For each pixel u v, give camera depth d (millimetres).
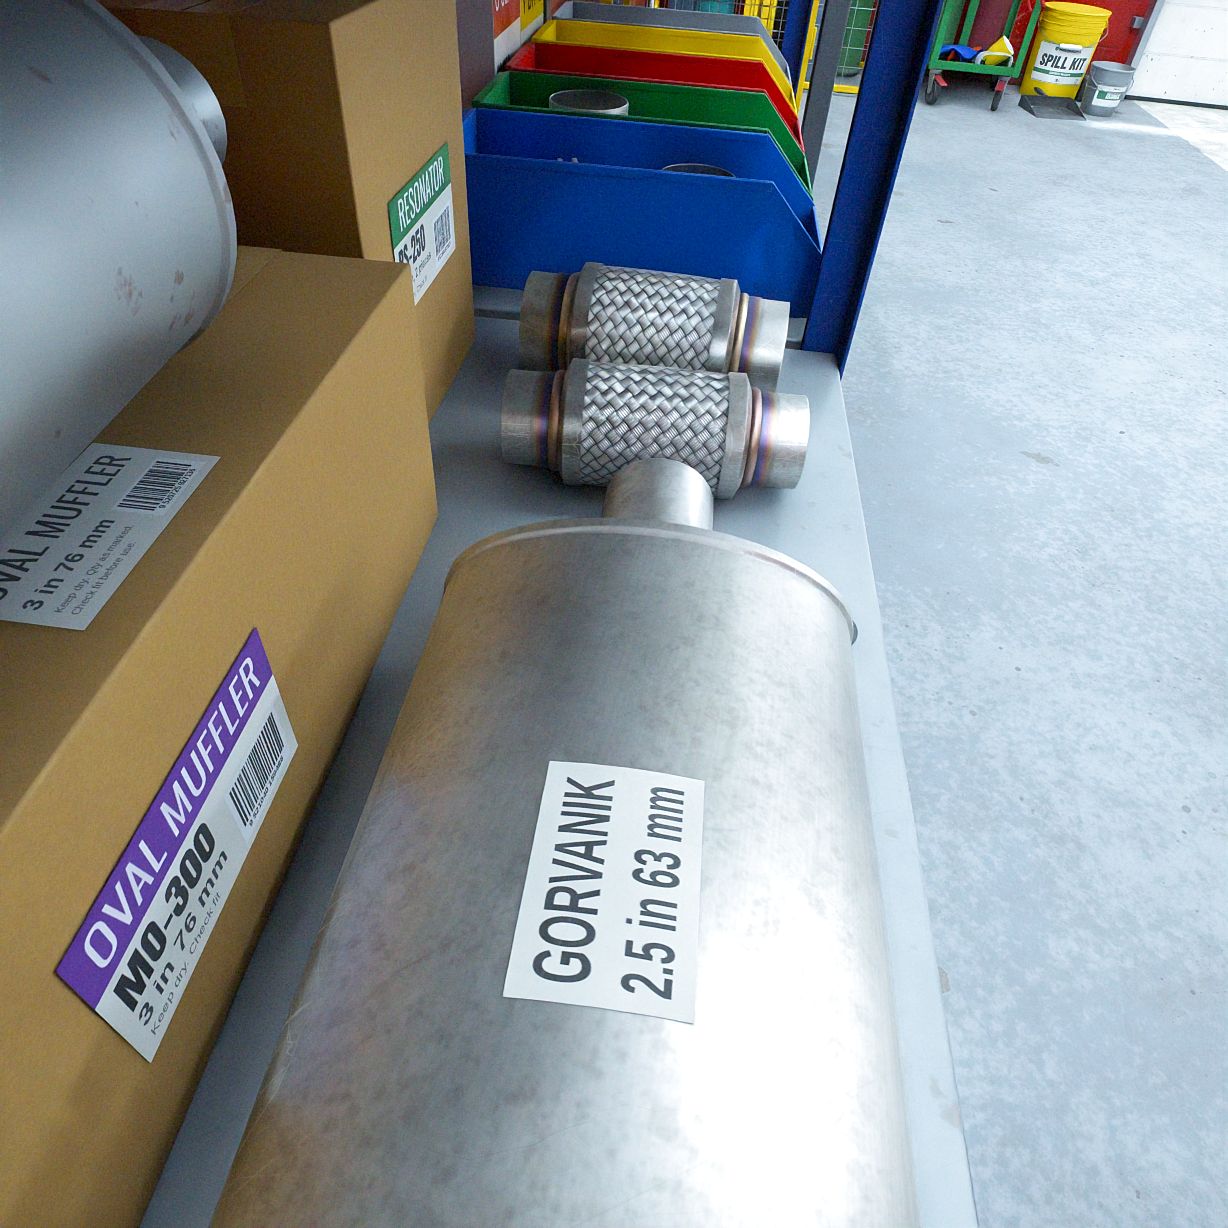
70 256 227
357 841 299
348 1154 209
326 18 396
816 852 282
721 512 575
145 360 276
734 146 834
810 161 1528
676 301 609
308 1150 214
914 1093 319
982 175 3069
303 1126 220
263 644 320
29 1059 212
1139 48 3943
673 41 1198
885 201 633
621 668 318
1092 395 1907
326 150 430
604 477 556
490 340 736
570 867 258
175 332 293
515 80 962
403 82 489
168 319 282
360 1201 200
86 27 255
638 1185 200
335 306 397
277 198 451
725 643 334
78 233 230
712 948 245
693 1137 209
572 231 768
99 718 226
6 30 231
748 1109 217
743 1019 233
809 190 899
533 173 736
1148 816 1095
